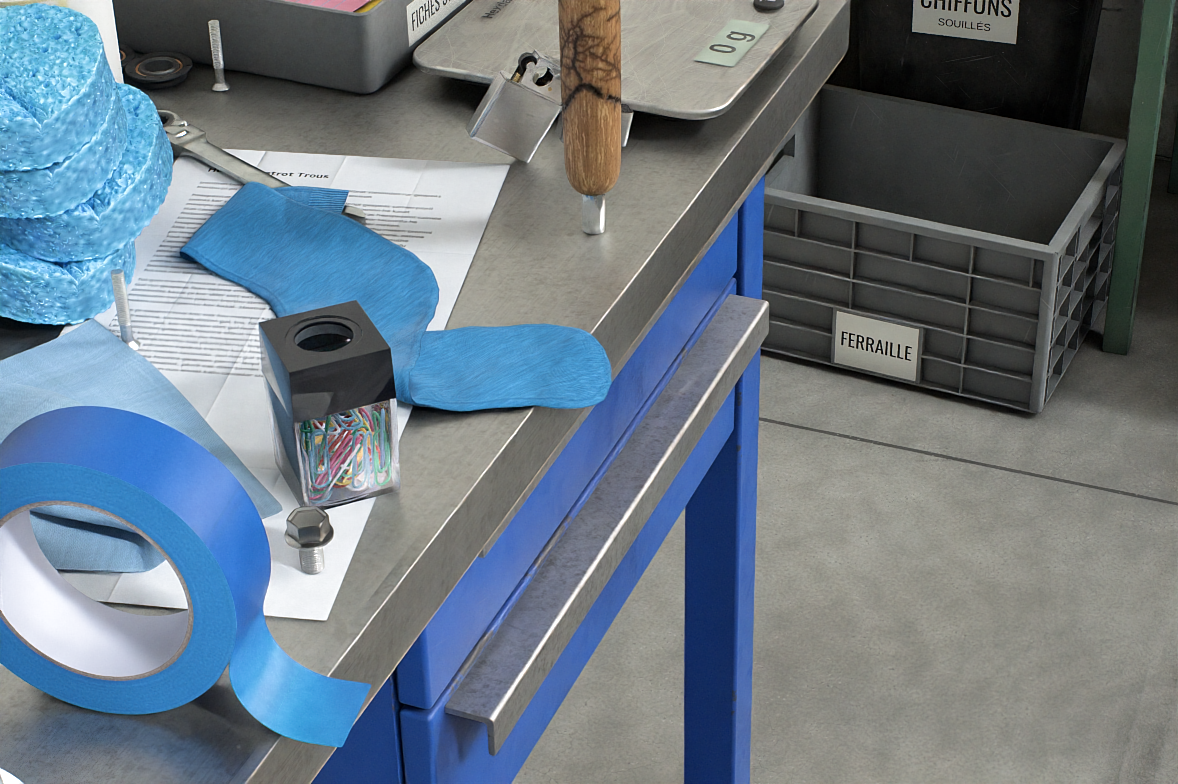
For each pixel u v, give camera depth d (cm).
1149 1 248.2
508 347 105.0
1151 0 248.1
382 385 92.9
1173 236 296.0
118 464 78.9
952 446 256.9
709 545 156.4
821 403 264.8
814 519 245.9
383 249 112.9
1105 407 262.9
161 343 106.4
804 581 236.9
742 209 141.4
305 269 111.2
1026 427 259.8
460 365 103.9
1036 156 275.9
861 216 257.3
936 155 281.9
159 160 110.6
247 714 84.6
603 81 109.0
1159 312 280.2
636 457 127.9
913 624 230.6
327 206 115.5
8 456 80.1
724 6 133.3
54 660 83.8
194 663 82.3
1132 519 244.8
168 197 118.5
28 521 85.1
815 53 133.8
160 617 86.3
